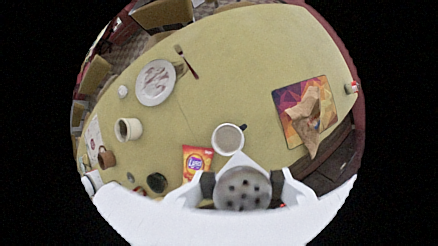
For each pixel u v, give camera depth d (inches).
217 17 17.28
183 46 17.84
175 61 17.99
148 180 17.63
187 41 17.78
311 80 16.32
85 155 19.22
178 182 18.44
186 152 17.73
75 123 26.52
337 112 16.03
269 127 17.24
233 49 17.30
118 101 19.05
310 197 2.08
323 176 39.74
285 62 16.73
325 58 15.84
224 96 17.59
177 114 18.14
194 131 18.02
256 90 17.24
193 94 17.90
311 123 16.06
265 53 16.94
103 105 19.52
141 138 18.74
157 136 18.48
